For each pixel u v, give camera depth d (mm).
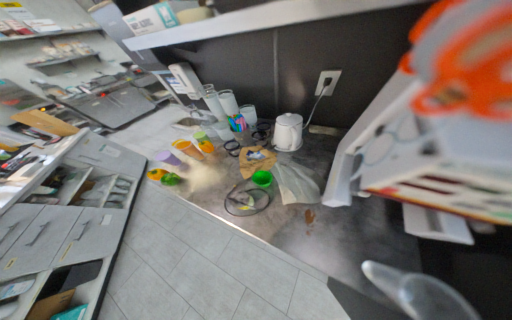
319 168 590
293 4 221
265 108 830
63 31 2074
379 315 418
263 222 467
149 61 726
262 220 472
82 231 950
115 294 980
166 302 912
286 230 440
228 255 1047
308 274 907
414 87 227
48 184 1111
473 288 267
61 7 2120
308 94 633
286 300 839
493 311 236
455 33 106
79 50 2285
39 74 2179
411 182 208
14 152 1158
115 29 619
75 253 897
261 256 1013
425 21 148
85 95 2245
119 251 1183
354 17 371
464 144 155
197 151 674
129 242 1225
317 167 595
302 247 402
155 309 896
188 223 1269
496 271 251
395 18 346
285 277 913
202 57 674
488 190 164
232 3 262
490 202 178
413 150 201
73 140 1169
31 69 2108
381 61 431
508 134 156
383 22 359
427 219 312
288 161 643
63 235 884
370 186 274
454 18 120
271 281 909
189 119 1213
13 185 839
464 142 157
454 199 206
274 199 520
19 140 1763
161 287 970
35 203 891
